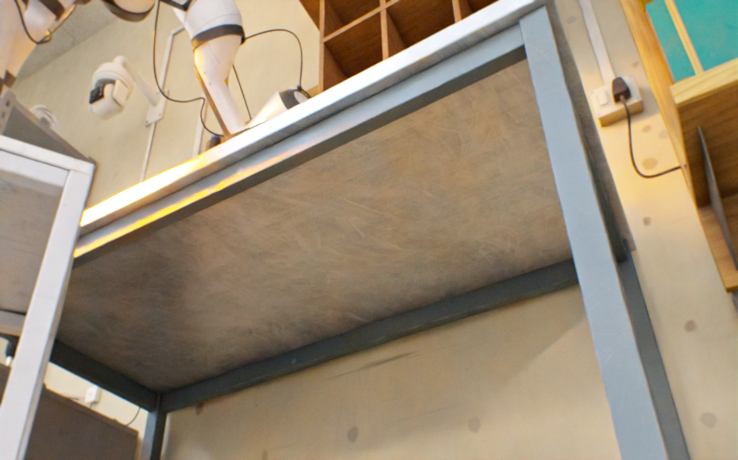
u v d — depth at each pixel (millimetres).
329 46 1753
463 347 1345
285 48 2247
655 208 1272
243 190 1018
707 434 1048
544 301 1300
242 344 1484
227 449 1546
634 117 1393
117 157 2499
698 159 1004
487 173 1063
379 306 1374
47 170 750
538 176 1072
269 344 1488
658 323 1168
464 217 1150
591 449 1128
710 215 1077
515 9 832
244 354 1521
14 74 1092
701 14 1212
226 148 1026
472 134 995
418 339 1411
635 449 533
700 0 1228
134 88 2700
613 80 1387
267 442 1494
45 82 3234
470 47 868
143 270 1250
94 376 1503
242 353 1517
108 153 2551
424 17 1692
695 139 971
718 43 1165
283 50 2248
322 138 942
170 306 1352
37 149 756
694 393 1085
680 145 1163
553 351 1243
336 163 1036
